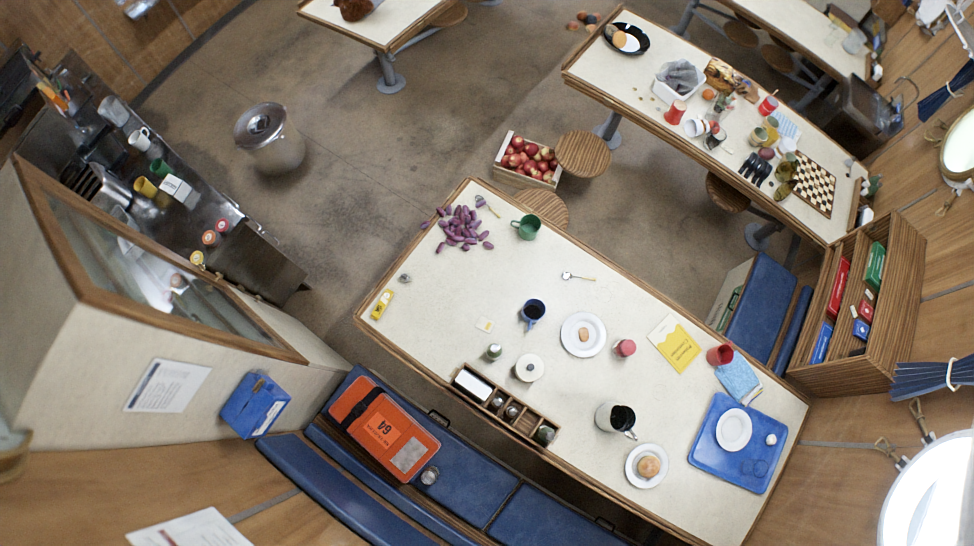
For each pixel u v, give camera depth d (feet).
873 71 6.610
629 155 8.630
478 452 5.392
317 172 8.372
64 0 5.407
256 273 5.738
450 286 5.093
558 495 6.467
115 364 1.862
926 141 4.408
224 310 4.692
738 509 4.192
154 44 8.425
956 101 3.777
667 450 4.473
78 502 1.430
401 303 5.013
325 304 7.475
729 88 6.002
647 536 6.189
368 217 8.049
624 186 8.376
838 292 4.778
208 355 2.716
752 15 7.191
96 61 7.143
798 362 4.644
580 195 8.281
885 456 2.893
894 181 5.044
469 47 9.582
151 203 4.883
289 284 6.749
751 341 5.883
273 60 9.502
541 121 8.855
